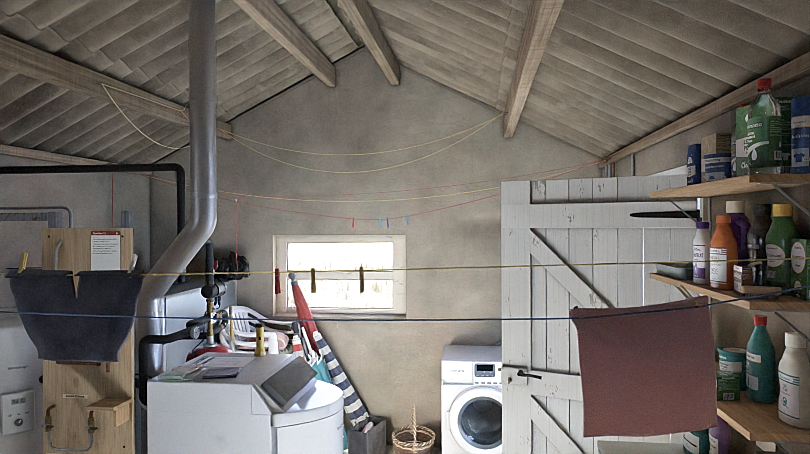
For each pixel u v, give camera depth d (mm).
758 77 2013
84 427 2706
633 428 1269
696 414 1255
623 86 2634
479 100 4478
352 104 4691
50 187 3780
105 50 3086
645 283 2614
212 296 3420
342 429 2891
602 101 3110
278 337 4356
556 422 2805
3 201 3406
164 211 4907
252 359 3087
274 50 3939
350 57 4747
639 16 1928
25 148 3548
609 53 2422
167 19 3057
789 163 1647
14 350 2850
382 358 4674
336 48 4415
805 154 1551
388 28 3655
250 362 3025
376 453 4312
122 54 3128
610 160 4028
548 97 3505
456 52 3562
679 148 2719
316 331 4552
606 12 2079
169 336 2804
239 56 3782
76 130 3713
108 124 3864
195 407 2656
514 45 2843
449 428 3988
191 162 2911
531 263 2856
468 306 4582
